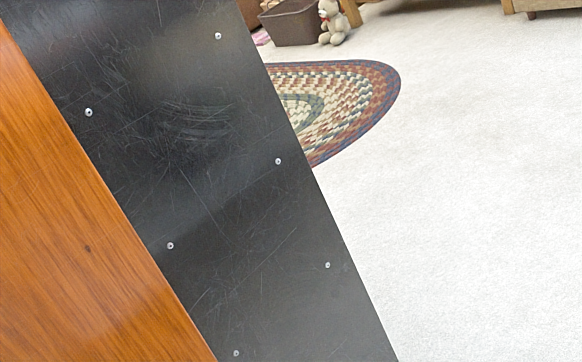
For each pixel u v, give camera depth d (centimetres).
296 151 80.5
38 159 52.9
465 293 150.1
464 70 261.6
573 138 190.5
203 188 71.8
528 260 152.3
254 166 76.3
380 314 154.1
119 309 59.0
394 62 297.7
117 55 63.6
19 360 53.4
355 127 251.0
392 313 152.9
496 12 307.7
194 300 72.5
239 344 77.4
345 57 328.7
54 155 53.7
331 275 86.8
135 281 59.8
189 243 71.3
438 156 209.2
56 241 54.5
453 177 195.1
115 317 58.8
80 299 56.4
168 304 62.4
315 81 311.5
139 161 66.3
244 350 78.0
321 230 84.7
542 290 142.4
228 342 76.2
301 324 83.9
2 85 50.5
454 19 320.3
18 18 57.2
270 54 382.2
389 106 255.5
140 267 60.0
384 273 167.0
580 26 259.0
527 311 138.7
